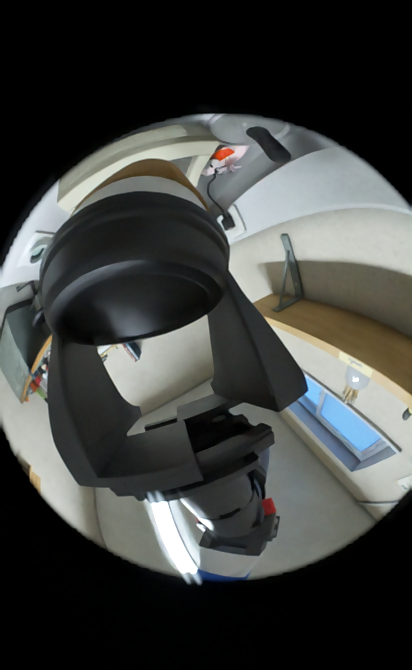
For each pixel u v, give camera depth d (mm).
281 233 257
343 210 97
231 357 72
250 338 53
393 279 91
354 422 407
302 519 346
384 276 106
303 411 805
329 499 385
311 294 299
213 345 91
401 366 83
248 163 127
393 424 138
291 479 677
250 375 60
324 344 191
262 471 107
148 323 50
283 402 51
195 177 104
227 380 89
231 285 54
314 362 421
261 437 53
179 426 73
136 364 1504
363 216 73
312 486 551
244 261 474
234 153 85
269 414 1233
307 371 485
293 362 57
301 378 57
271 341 55
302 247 236
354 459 384
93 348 55
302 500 491
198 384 1950
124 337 55
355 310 202
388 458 123
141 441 58
